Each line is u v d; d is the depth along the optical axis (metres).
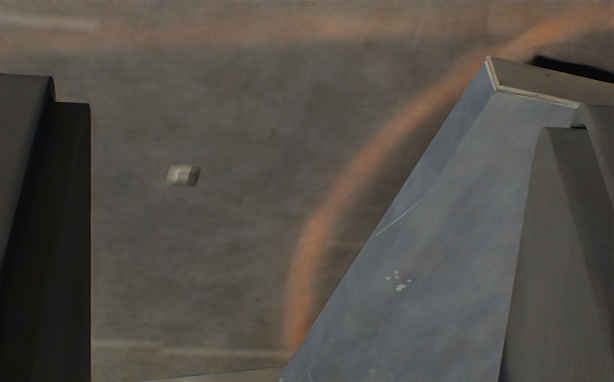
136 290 0.263
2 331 0.070
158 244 0.256
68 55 0.225
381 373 0.263
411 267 0.245
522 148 0.230
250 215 0.255
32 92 0.086
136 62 0.228
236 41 0.228
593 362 0.075
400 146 0.249
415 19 0.231
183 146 0.241
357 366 0.260
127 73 0.229
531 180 0.093
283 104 0.238
